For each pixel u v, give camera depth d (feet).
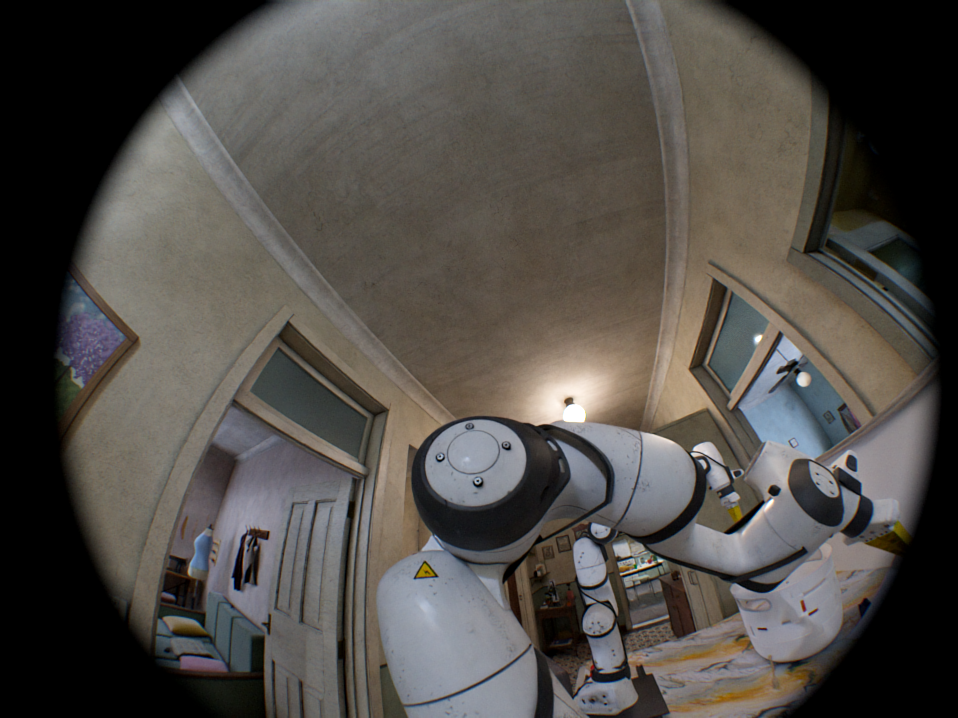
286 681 1.475
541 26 1.194
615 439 0.682
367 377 4.821
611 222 3.651
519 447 0.507
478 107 2.168
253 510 5.717
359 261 3.712
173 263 1.252
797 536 0.371
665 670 1.372
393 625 0.346
